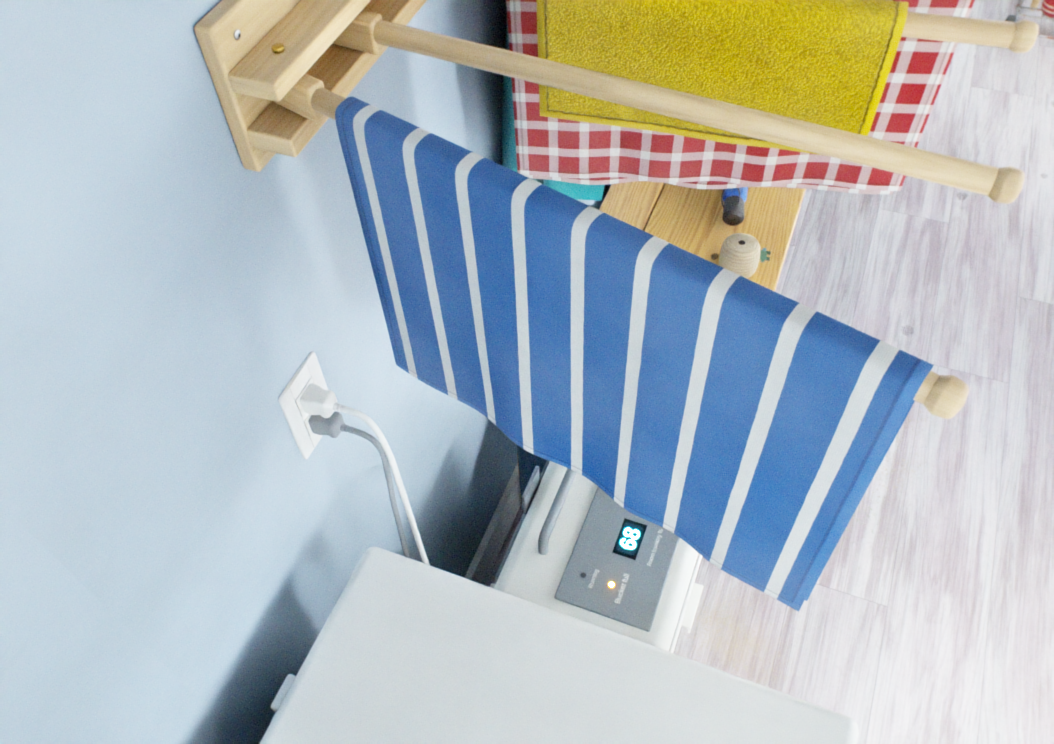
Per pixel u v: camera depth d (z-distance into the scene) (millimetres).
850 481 569
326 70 749
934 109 2804
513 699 908
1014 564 1863
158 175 653
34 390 598
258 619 995
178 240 694
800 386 538
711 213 1886
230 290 776
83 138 579
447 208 654
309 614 1122
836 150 617
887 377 490
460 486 1587
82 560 690
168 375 727
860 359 496
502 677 923
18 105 526
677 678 912
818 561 655
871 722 1686
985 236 2452
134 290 662
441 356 827
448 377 849
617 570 1267
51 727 710
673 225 1870
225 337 788
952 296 2325
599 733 883
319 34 693
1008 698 1699
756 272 1774
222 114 702
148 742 851
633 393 659
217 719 969
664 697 901
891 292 2345
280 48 676
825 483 586
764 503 645
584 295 618
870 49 716
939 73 903
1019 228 2463
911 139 967
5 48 508
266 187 784
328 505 1087
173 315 713
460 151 624
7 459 592
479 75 1161
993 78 2885
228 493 864
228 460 847
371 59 775
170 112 647
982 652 1755
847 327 508
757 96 778
